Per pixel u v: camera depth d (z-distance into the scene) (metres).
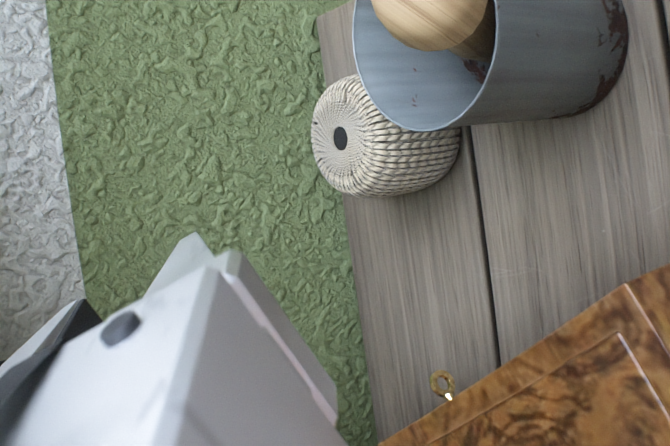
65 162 0.414
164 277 0.141
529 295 0.402
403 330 0.494
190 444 0.065
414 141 0.391
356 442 0.543
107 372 0.082
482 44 0.284
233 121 0.489
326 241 0.534
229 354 0.085
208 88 0.477
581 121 0.357
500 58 0.268
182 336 0.080
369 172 0.390
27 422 0.082
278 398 0.093
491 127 0.406
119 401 0.073
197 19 0.474
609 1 0.317
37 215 0.401
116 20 0.437
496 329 0.432
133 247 0.439
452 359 0.459
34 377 0.095
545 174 0.381
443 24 0.216
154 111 0.452
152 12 0.453
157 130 0.453
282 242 0.510
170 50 0.460
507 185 0.403
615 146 0.343
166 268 0.147
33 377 0.096
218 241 0.477
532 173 0.387
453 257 0.445
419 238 0.467
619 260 0.351
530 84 0.291
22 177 0.397
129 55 0.442
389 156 0.386
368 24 0.329
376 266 0.507
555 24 0.285
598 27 0.308
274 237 0.506
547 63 0.289
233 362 0.085
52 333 0.155
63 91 0.414
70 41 0.417
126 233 0.436
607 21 0.313
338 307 0.538
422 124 0.310
